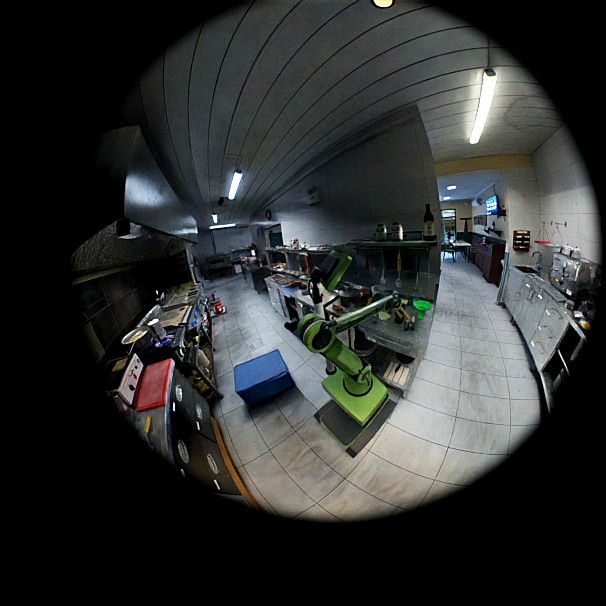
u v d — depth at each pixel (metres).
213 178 1.540
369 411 0.460
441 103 0.634
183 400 0.338
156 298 1.216
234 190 2.076
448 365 0.991
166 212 0.687
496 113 0.423
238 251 7.300
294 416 0.769
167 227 0.705
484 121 0.611
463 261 4.155
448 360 1.051
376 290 1.434
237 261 7.264
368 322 1.018
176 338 0.718
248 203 3.242
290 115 0.875
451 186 3.096
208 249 5.970
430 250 1.038
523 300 0.816
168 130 0.439
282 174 2.069
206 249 5.885
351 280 1.778
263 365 1.122
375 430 0.538
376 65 0.420
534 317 0.531
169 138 0.517
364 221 1.457
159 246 1.310
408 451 0.337
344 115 0.956
